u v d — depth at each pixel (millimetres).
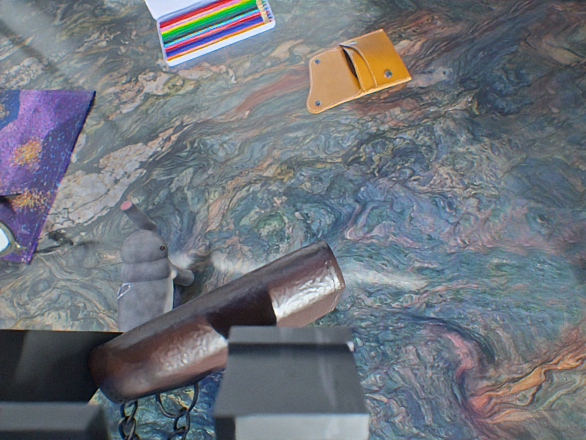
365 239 353
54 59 532
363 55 408
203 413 323
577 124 355
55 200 438
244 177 402
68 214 428
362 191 371
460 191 352
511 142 361
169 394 334
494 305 312
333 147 395
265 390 52
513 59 394
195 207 400
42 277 403
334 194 375
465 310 314
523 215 334
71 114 481
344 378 55
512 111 372
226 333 127
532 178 344
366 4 460
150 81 481
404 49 425
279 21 477
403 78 405
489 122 373
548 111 365
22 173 460
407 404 297
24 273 409
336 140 398
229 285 131
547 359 291
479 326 308
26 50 551
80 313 379
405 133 386
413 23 436
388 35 436
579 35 390
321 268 133
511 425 280
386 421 296
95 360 121
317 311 170
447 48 414
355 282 340
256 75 451
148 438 324
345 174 381
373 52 412
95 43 528
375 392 304
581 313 298
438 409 292
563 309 301
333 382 54
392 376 306
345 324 328
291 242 365
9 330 88
